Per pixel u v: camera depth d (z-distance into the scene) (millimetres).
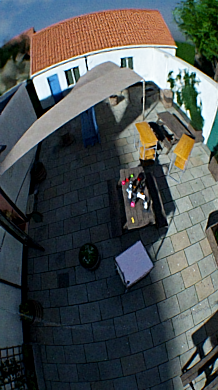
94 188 5022
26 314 2846
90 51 6846
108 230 4226
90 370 2445
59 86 7958
